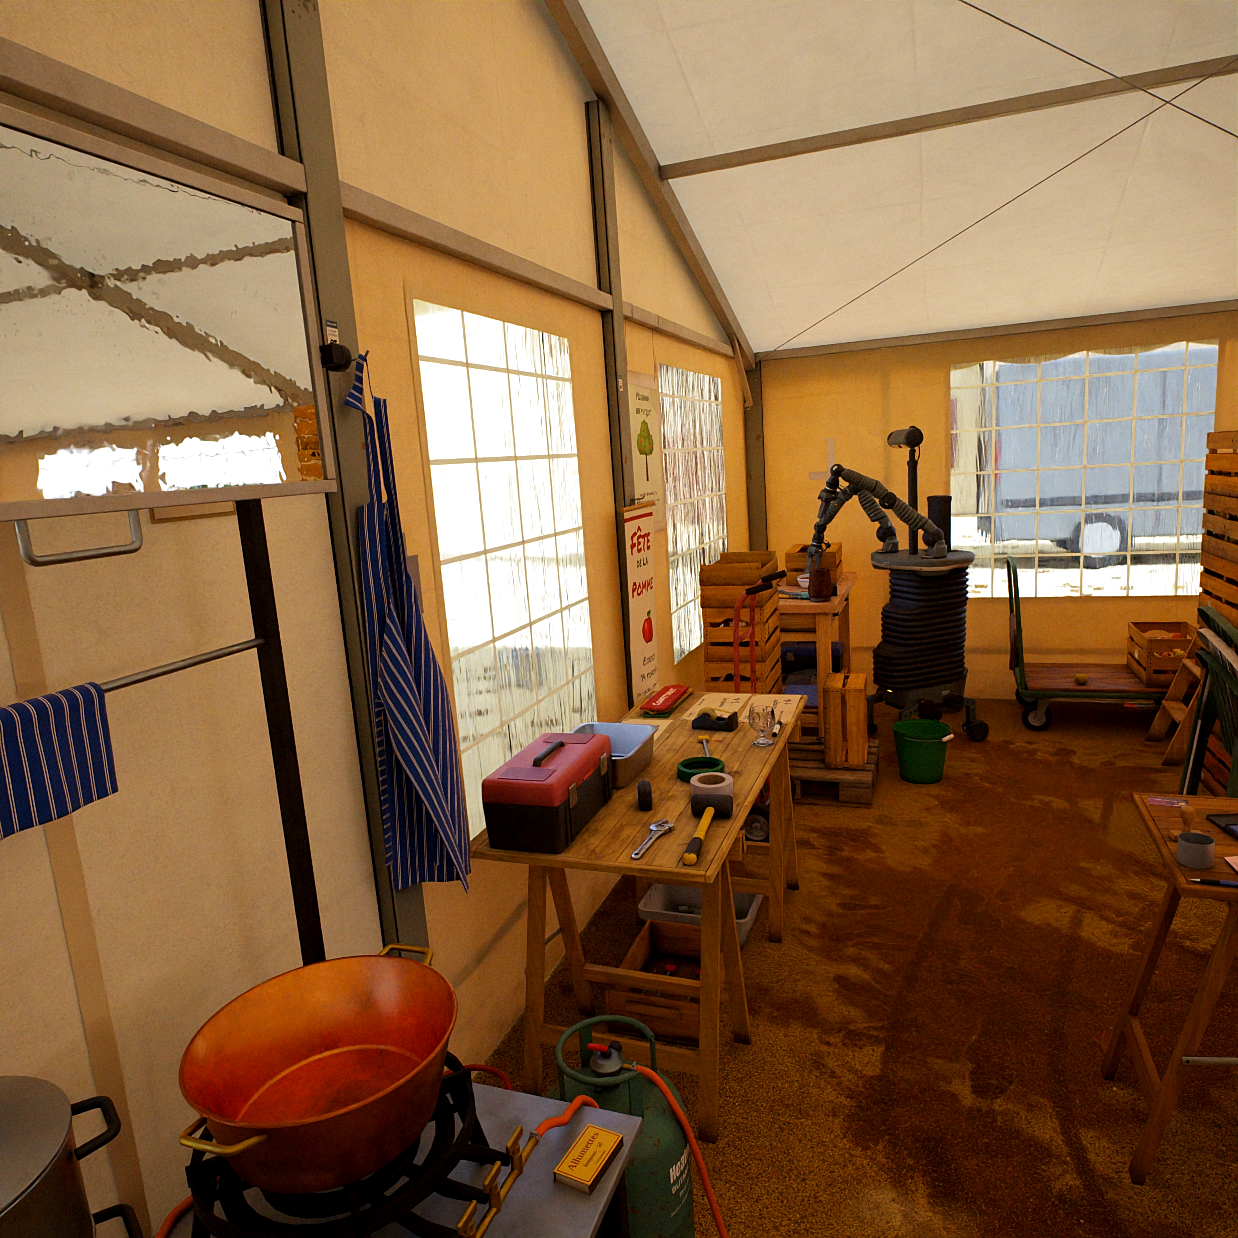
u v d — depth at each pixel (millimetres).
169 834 1523
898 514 4595
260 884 1723
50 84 1262
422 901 2150
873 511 4960
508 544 2687
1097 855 3520
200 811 1587
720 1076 2424
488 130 2581
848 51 3172
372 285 2058
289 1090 1374
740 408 5776
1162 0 2894
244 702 1686
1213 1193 1949
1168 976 2721
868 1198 1999
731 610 4221
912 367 5483
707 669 4312
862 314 5167
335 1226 1135
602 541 3444
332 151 1839
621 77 3362
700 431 4850
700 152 3788
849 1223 1939
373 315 2062
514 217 2737
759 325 5379
